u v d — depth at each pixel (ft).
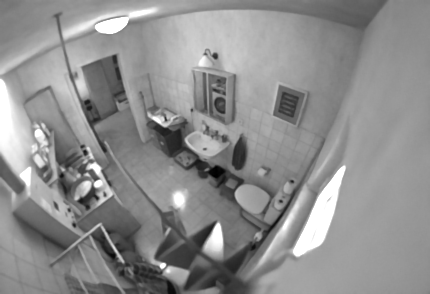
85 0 0.821
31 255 1.128
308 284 0.358
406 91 0.291
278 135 5.677
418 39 0.195
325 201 1.903
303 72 3.966
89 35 5.319
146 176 9.333
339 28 2.690
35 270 0.984
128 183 8.848
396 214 0.189
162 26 6.293
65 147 5.833
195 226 7.230
